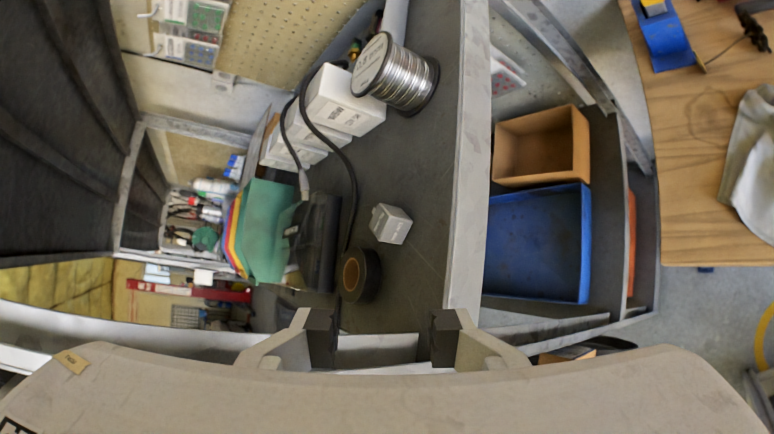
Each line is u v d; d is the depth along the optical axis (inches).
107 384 2.04
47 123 11.61
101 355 2.38
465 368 4.05
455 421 2.20
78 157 17.99
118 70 20.49
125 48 22.74
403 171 11.80
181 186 80.73
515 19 19.89
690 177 11.22
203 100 36.61
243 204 25.85
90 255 22.32
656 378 2.33
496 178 28.98
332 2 17.08
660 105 12.54
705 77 10.10
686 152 11.40
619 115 23.08
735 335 24.14
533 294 27.79
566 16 18.09
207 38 18.90
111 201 29.53
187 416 1.99
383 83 10.29
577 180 24.35
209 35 18.80
